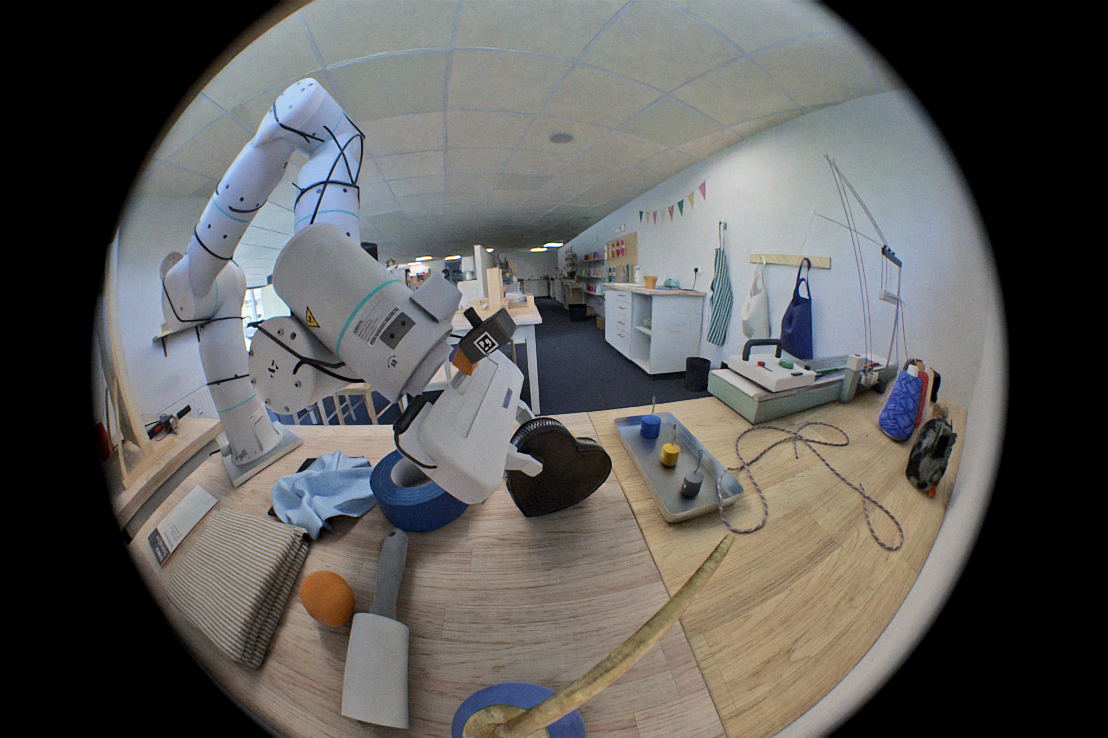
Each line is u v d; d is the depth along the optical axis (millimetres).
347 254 191
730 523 262
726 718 57
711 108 1030
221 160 473
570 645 159
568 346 4040
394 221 3652
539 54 736
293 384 184
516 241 8389
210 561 92
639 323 2895
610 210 4415
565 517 312
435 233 5390
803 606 125
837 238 866
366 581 200
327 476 315
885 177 384
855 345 885
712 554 77
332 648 111
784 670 74
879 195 475
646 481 344
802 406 462
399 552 217
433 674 121
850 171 590
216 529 137
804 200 1012
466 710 66
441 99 1017
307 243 168
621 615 183
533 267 12560
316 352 201
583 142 1823
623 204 3945
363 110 872
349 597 156
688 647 137
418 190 2573
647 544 262
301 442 437
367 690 69
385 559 204
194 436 311
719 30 364
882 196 458
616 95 1101
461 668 132
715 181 1814
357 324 189
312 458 392
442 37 516
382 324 197
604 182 2883
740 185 1539
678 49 583
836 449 325
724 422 484
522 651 154
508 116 1358
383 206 2814
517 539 281
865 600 80
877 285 674
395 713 63
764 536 227
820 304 1112
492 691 82
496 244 8714
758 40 317
